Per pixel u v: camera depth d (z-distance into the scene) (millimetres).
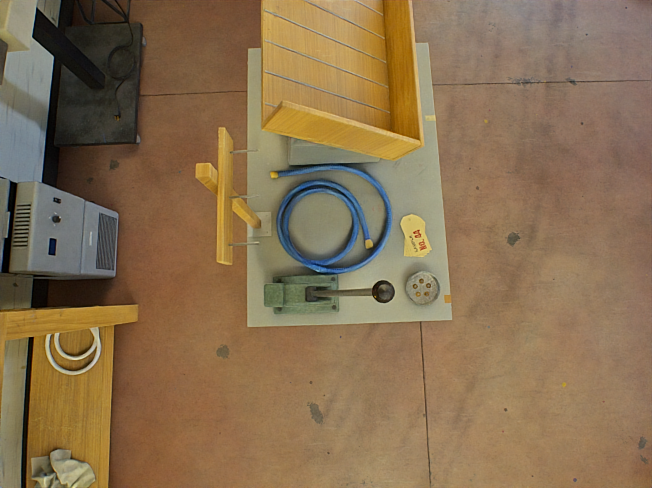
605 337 1743
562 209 1840
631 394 1702
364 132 684
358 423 1694
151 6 2033
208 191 1867
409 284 992
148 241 1830
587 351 1734
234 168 1884
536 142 1894
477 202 1848
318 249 1011
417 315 983
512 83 1953
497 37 1988
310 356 1741
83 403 1505
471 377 1721
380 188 1019
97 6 2036
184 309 1778
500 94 1936
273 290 797
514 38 1986
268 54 679
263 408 1707
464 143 1896
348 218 1024
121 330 1765
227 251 614
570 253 1806
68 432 1488
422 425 1690
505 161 1880
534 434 1680
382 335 1753
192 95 1948
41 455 1475
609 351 1733
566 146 1890
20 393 1603
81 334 1548
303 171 1030
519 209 1841
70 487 1434
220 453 1678
